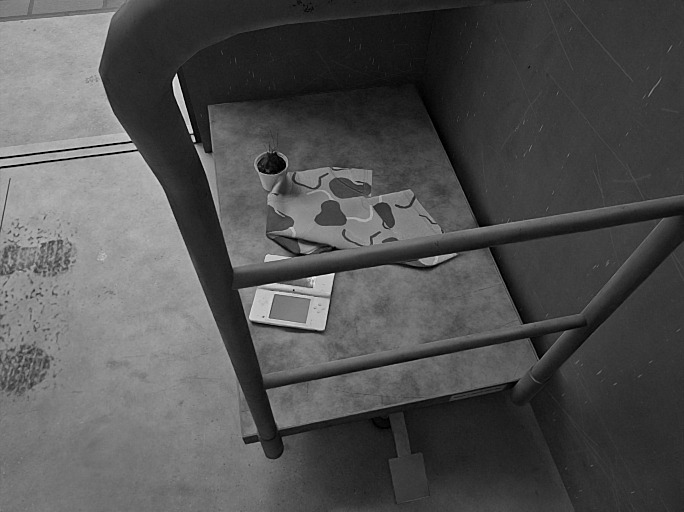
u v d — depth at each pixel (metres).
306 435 1.006
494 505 0.946
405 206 1.083
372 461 0.982
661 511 0.711
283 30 1.174
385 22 1.213
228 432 1.005
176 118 0.231
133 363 1.078
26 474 0.952
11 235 1.250
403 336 0.921
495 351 0.910
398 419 0.897
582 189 0.770
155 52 0.176
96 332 1.114
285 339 0.911
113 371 1.067
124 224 1.278
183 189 0.292
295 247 1.005
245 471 0.966
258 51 1.204
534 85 0.852
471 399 1.056
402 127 1.227
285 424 0.828
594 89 0.709
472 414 1.038
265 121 1.225
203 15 0.164
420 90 1.402
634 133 0.648
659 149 0.612
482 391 0.886
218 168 1.136
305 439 1.002
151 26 0.169
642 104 0.627
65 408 1.021
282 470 0.969
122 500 0.932
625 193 0.681
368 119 1.239
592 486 0.873
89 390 1.043
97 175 1.365
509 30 0.902
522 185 0.943
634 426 0.739
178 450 0.983
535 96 0.855
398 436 0.889
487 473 0.976
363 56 1.277
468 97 1.110
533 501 0.951
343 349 0.904
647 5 0.596
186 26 0.167
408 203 1.087
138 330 1.120
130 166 1.386
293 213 1.049
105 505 0.927
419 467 0.880
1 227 1.262
